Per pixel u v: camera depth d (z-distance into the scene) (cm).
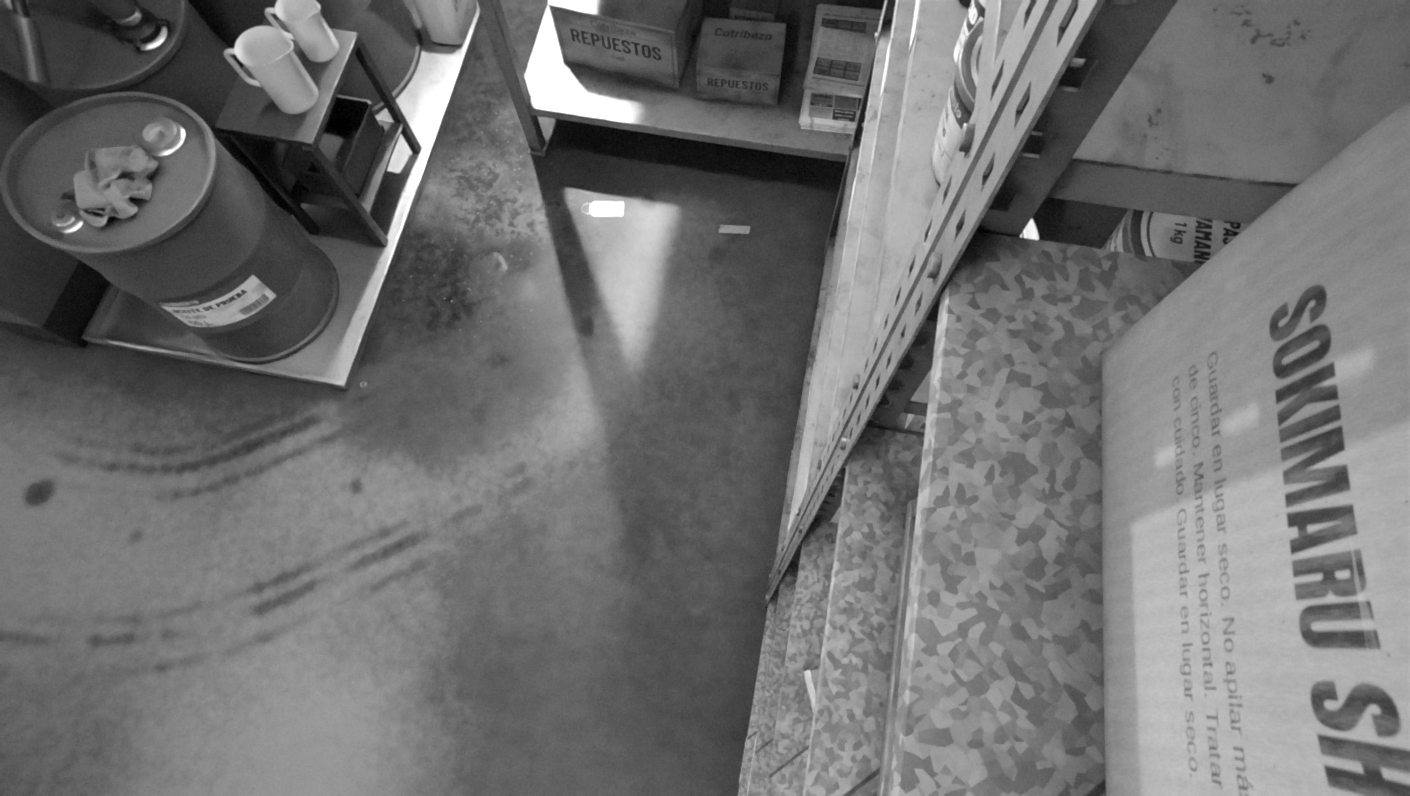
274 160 221.4
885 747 59.3
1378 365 21.0
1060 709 32.4
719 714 185.7
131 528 205.4
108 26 182.9
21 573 202.7
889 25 148.1
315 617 196.4
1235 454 26.0
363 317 223.1
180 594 199.4
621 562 198.1
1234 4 38.9
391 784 183.3
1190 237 59.6
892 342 52.3
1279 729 22.6
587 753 183.9
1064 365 37.3
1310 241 24.1
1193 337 29.4
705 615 193.2
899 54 112.2
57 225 167.7
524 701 188.1
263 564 201.2
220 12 204.7
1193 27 38.6
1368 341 21.4
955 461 36.0
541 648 192.0
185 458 211.3
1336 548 21.4
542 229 231.3
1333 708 21.0
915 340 55.3
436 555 200.4
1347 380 21.9
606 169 237.6
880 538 65.7
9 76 197.1
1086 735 32.1
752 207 231.5
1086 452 35.9
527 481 206.0
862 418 61.2
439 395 214.9
